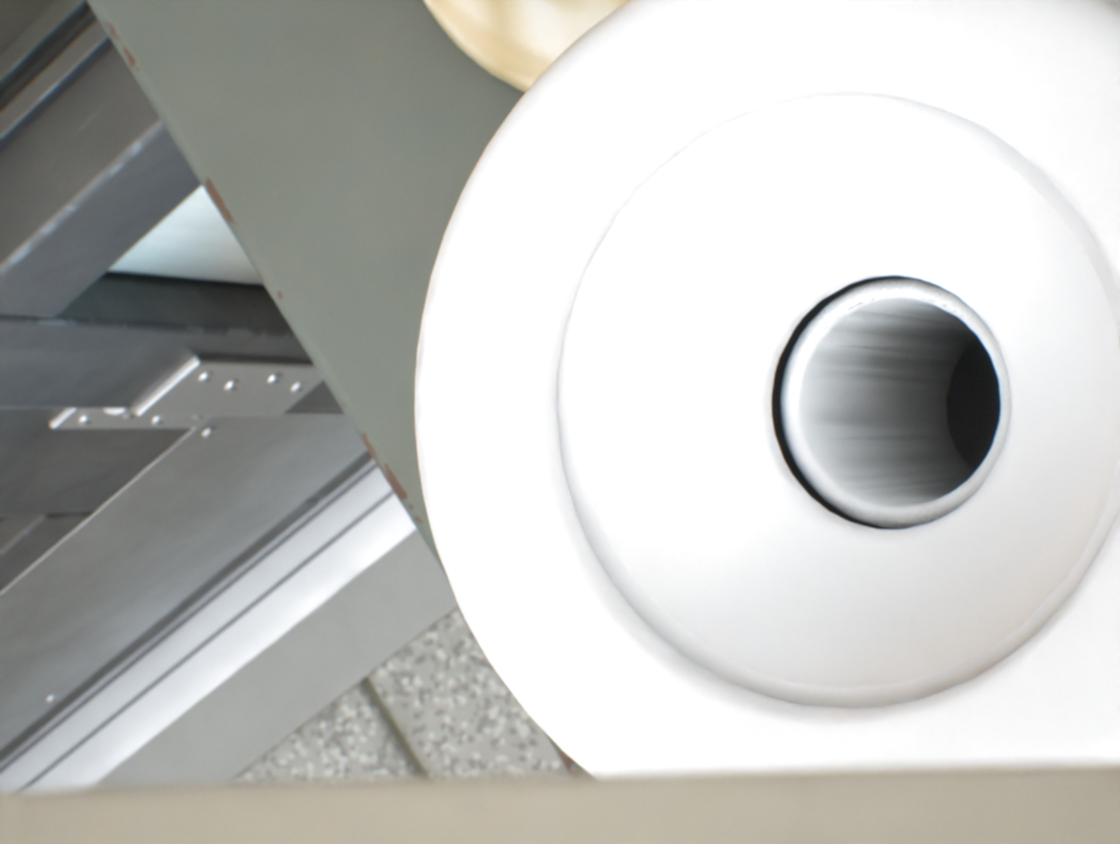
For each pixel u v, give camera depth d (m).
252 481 1.113
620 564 0.187
